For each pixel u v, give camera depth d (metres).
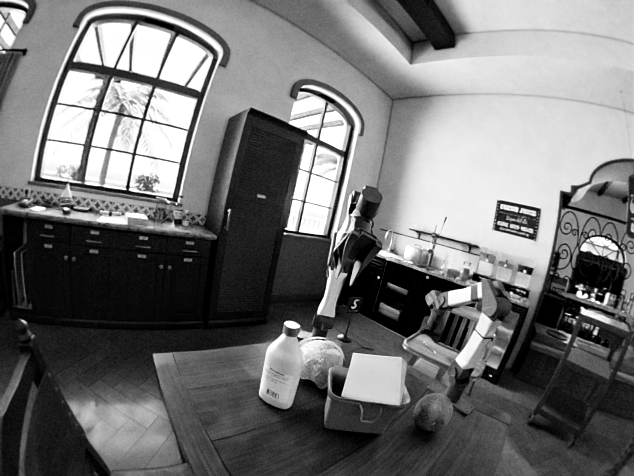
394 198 3.848
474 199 2.859
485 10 1.549
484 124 2.726
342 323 3.069
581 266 3.101
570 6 0.699
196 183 2.305
